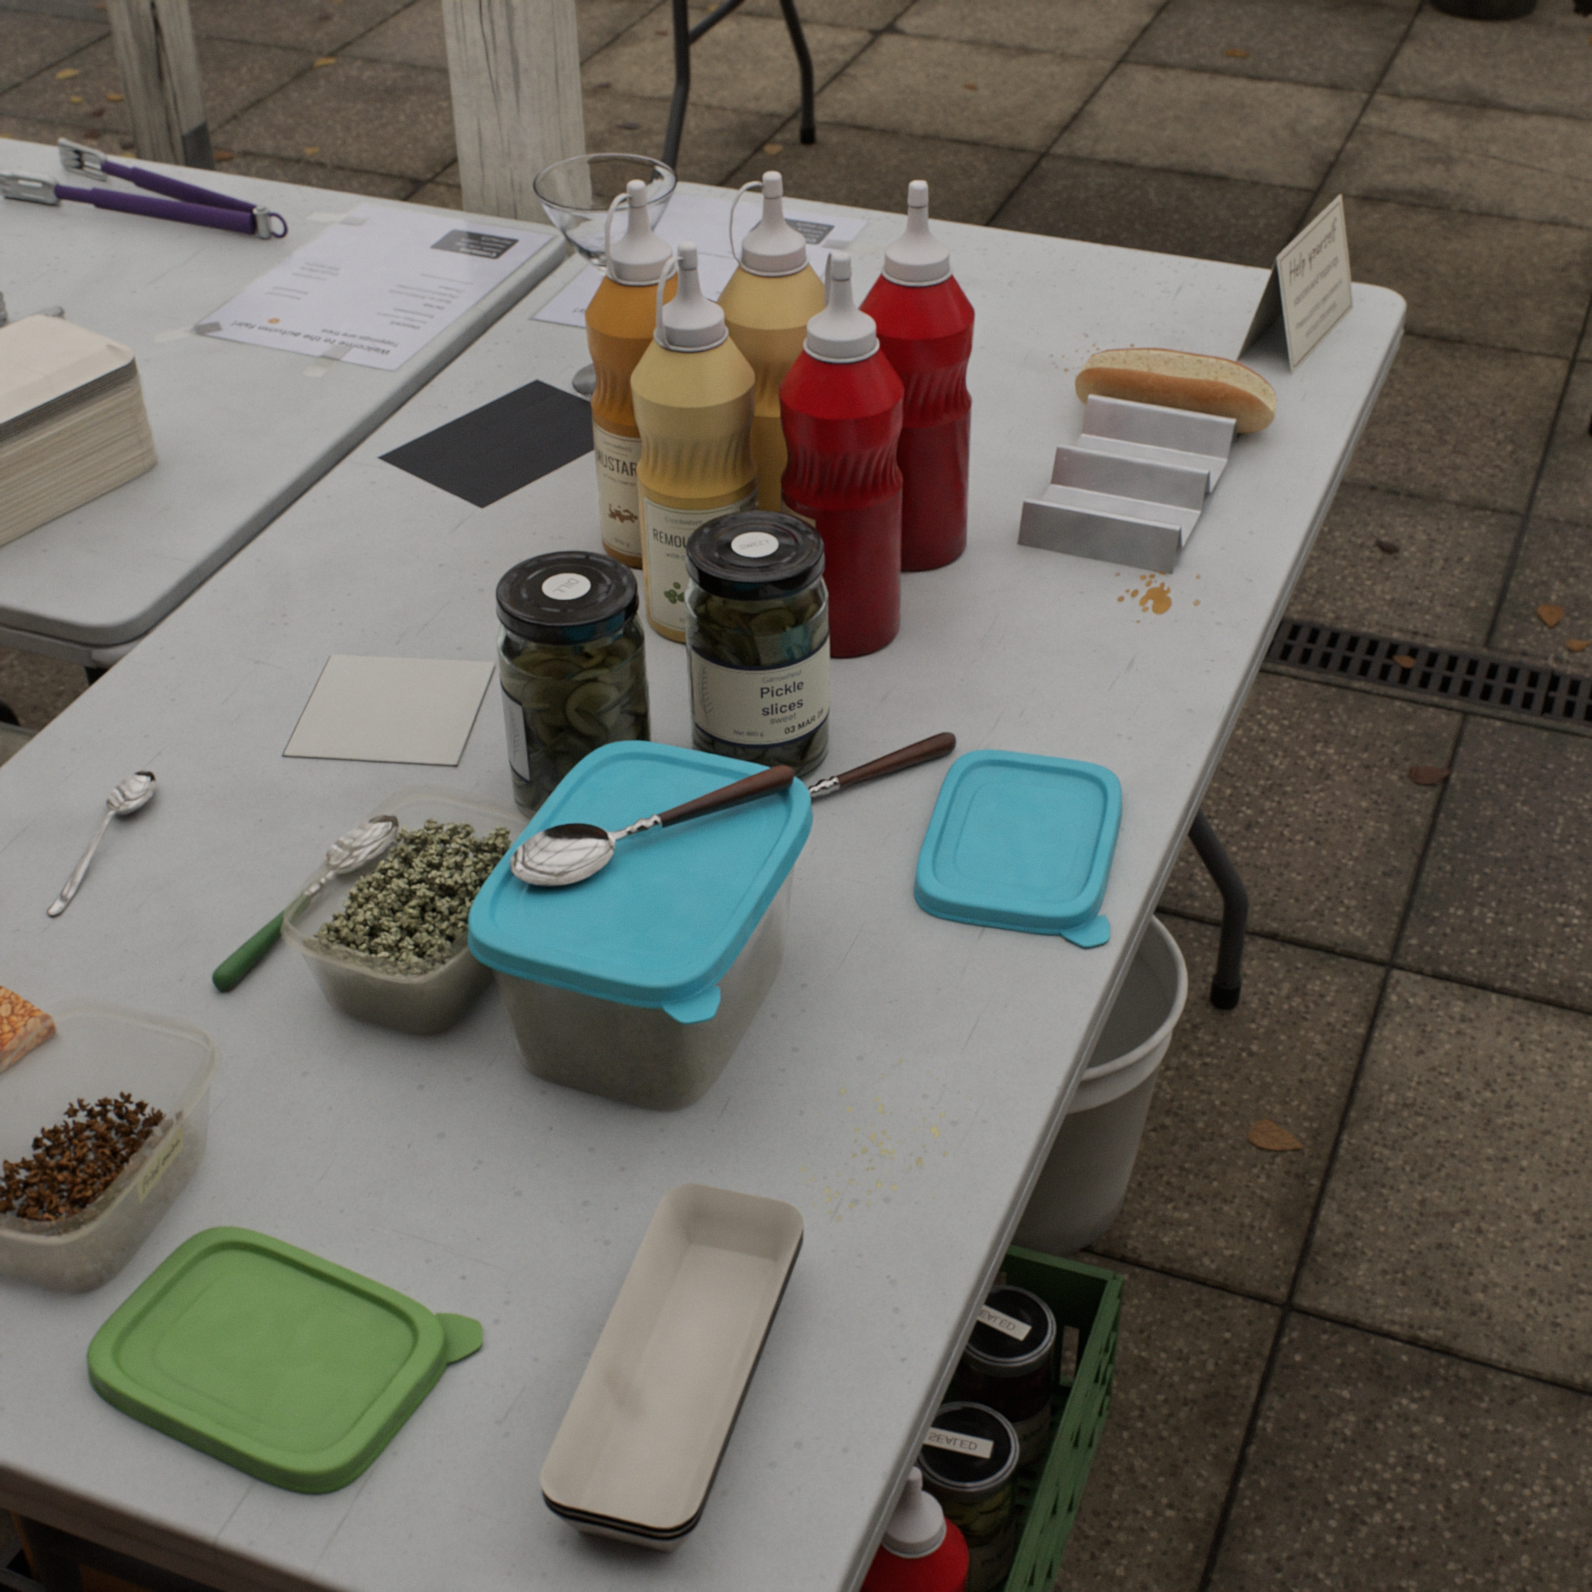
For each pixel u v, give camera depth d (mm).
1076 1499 1941
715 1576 1064
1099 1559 1921
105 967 1402
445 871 1384
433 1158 1274
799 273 1645
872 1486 1101
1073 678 1630
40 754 1576
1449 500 3268
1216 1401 2045
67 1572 1544
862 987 1379
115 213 2289
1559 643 2979
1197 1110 2328
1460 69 4578
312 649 1672
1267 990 2467
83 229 2259
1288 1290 2150
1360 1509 1955
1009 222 4032
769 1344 1169
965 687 1623
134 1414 1136
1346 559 3147
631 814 1336
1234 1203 2229
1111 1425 2027
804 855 1478
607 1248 1221
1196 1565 1915
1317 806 2717
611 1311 1187
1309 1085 2354
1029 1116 1293
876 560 1611
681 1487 1089
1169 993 2115
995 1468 1804
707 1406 1125
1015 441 1900
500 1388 1150
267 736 1589
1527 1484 1973
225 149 4347
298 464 1887
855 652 1650
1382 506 3256
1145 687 1620
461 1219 1238
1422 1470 1985
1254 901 2583
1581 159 4216
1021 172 4204
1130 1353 2088
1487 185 4132
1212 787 2749
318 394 1982
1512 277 3832
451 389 1986
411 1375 1138
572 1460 1084
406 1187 1257
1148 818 1503
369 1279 1187
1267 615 1693
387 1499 1099
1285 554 1756
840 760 1558
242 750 1576
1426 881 2606
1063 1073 1321
